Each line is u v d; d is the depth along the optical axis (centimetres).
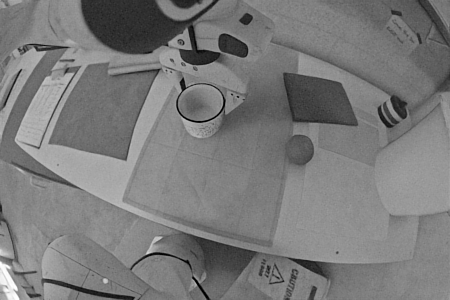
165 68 26.7
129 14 5.1
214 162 35.6
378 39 33.0
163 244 37.4
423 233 30.5
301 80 42.3
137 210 31.6
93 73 42.5
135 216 112.8
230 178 34.8
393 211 31.6
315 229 32.2
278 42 49.8
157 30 6.8
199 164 35.3
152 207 31.9
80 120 37.1
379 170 35.1
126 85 41.1
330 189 35.1
